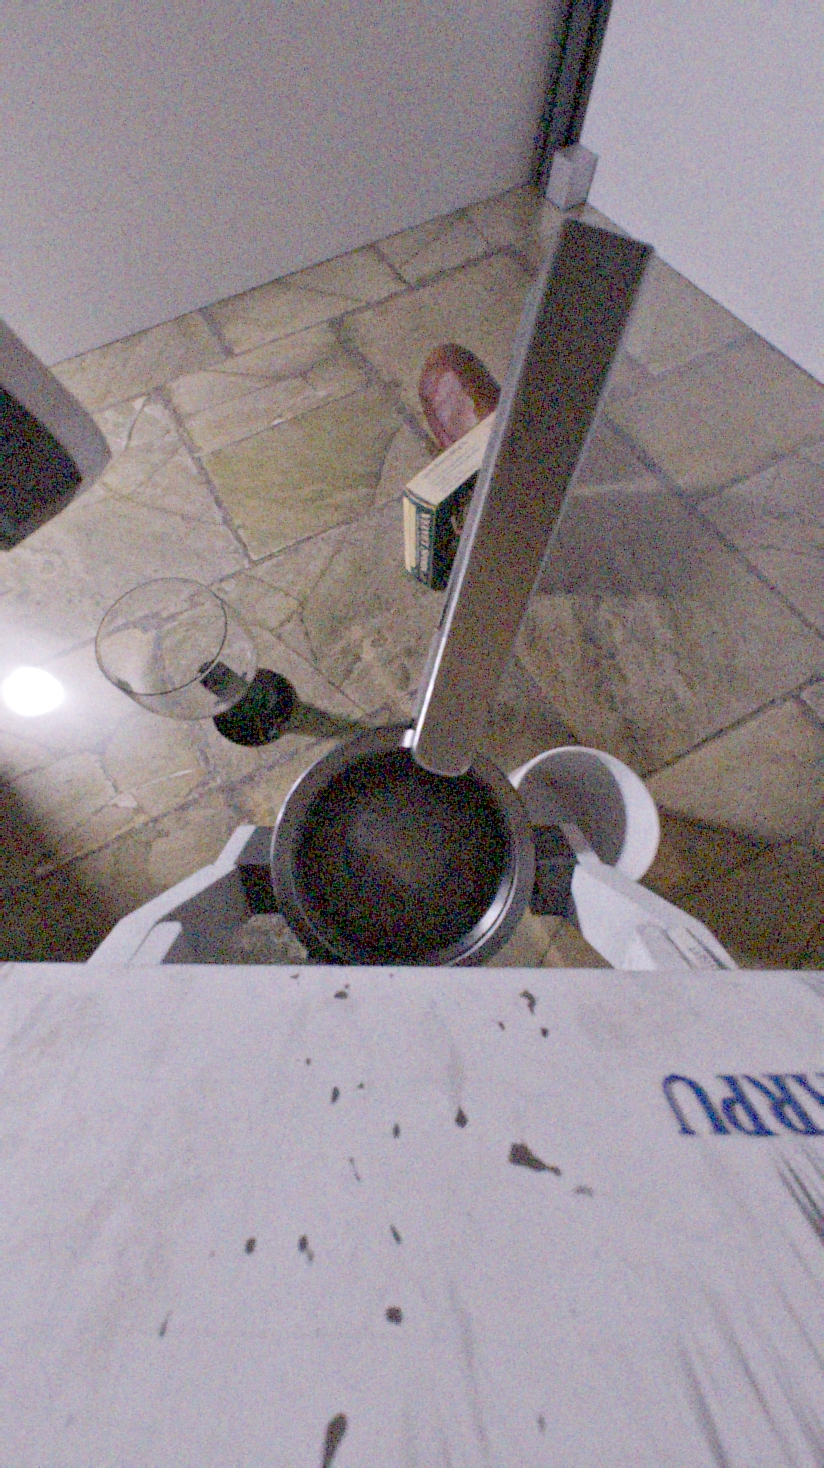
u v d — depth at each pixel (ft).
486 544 0.281
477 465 0.879
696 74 1.216
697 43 1.185
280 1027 0.169
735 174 1.243
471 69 1.353
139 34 1.037
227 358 1.448
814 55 1.026
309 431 1.327
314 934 0.291
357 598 1.131
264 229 1.439
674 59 1.240
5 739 1.049
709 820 0.919
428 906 0.351
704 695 1.007
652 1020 0.167
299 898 0.295
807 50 1.032
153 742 1.030
